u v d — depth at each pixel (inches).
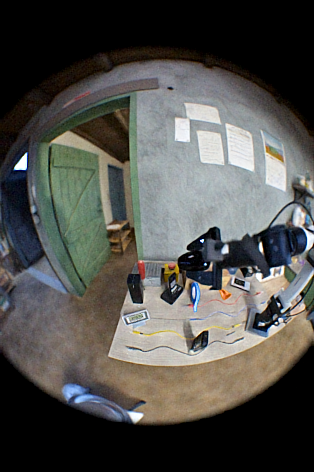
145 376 15.79
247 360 11.32
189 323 13.30
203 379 11.37
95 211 65.92
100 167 72.34
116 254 91.79
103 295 52.69
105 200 87.61
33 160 19.04
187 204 23.54
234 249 6.74
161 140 17.98
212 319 13.10
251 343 6.40
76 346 22.46
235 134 14.07
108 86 8.80
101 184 78.24
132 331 12.47
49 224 32.49
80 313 39.39
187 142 17.55
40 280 52.66
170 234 27.02
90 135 46.64
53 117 11.62
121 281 63.68
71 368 11.17
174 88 9.74
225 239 25.97
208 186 21.21
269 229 4.58
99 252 72.01
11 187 35.72
